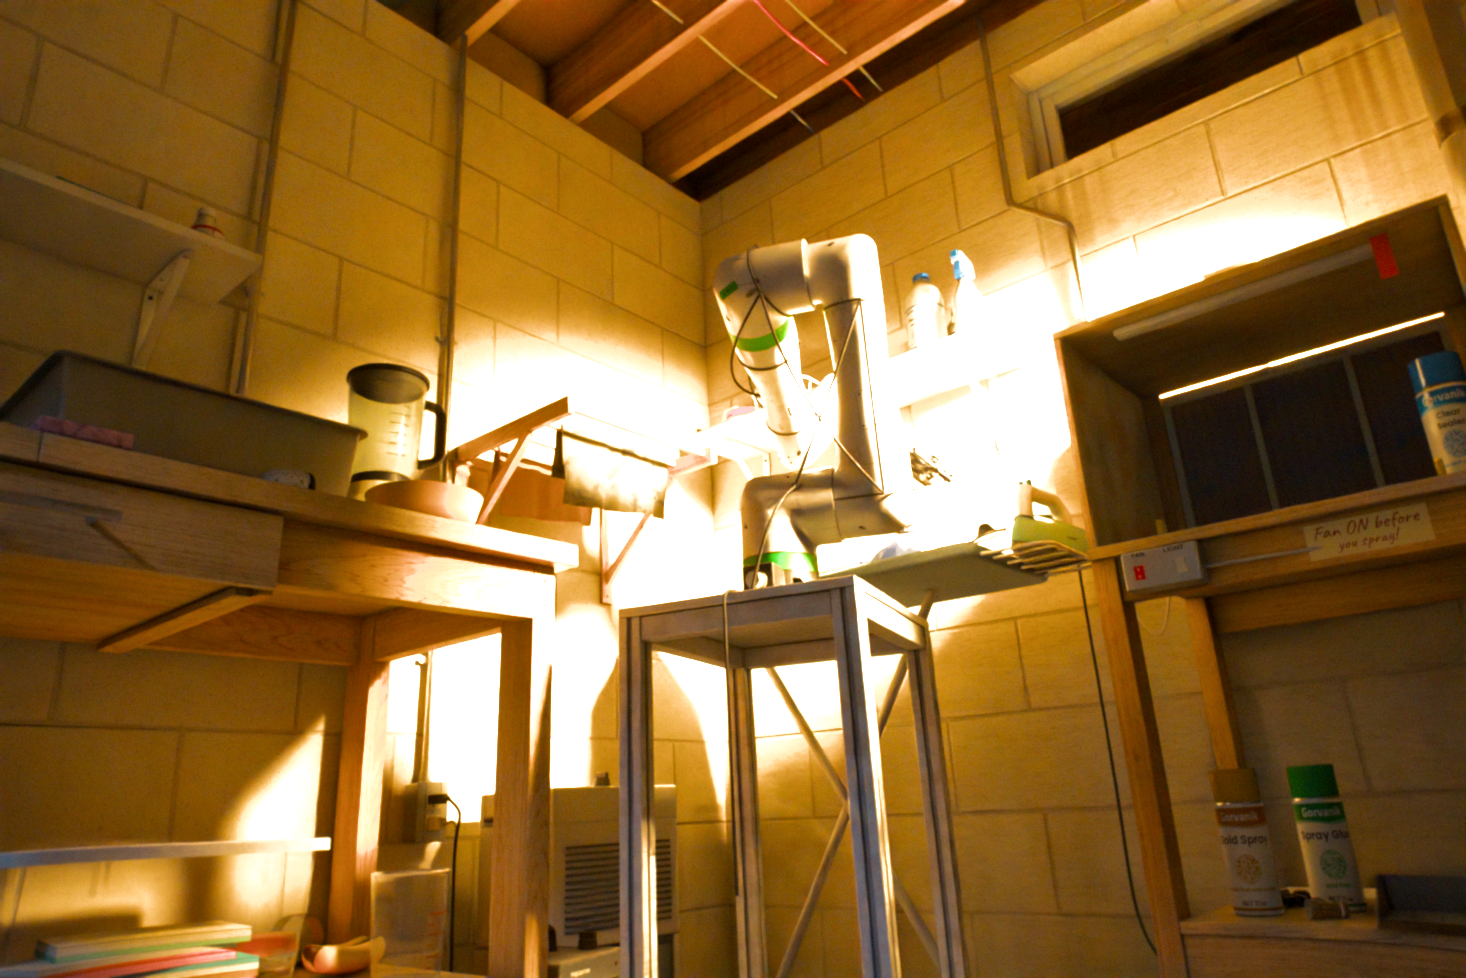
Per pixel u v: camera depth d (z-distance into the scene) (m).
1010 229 2.435
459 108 2.504
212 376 1.875
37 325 1.663
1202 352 1.770
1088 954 1.951
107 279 1.770
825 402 1.623
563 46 2.956
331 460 1.468
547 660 1.566
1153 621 2.006
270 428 1.407
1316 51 2.028
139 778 1.613
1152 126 2.241
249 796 1.738
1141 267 2.186
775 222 3.003
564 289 2.668
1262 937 1.306
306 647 1.829
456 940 1.967
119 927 1.540
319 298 2.092
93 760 1.570
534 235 2.632
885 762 2.347
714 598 1.488
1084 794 2.024
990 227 2.475
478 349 2.385
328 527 1.341
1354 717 1.738
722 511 2.888
